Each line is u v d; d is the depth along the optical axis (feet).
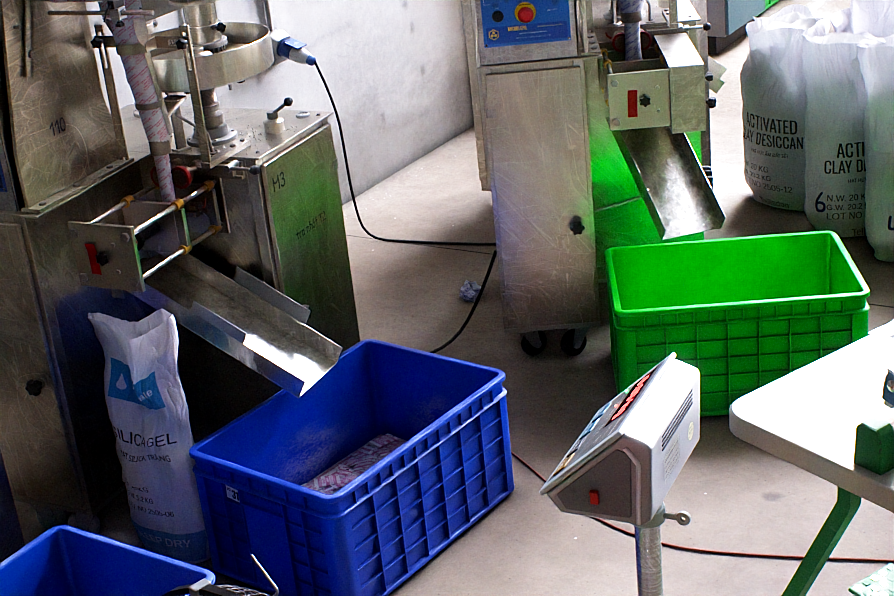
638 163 12.548
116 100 10.247
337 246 11.380
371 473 9.460
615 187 13.221
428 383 11.083
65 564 9.291
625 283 12.649
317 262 11.120
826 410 6.931
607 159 13.114
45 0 9.366
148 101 9.964
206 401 11.466
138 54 9.779
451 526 10.392
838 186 14.616
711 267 12.560
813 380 7.225
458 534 10.417
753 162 15.701
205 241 10.798
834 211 14.710
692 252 12.511
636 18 12.200
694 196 12.410
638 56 12.363
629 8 12.156
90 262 9.852
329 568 9.480
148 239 10.321
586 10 12.283
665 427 6.424
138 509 10.432
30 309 9.950
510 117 11.953
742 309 11.303
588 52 11.783
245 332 10.115
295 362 10.440
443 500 10.227
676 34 12.505
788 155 15.358
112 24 9.740
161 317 10.086
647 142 12.683
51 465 10.522
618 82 11.691
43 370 10.144
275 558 9.833
